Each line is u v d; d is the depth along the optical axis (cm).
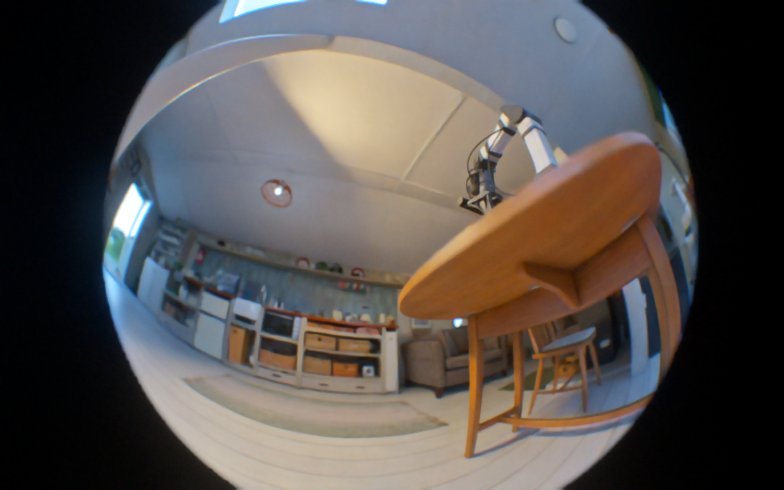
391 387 173.0
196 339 101.0
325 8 43.0
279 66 66.8
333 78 85.5
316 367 159.6
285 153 155.3
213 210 192.1
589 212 16.8
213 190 172.2
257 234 236.2
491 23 51.3
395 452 46.4
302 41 37.9
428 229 265.3
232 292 163.7
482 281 35.6
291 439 40.1
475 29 59.3
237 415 37.1
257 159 158.9
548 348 71.0
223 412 31.0
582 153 11.8
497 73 86.8
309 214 227.5
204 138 105.0
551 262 30.0
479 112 103.5
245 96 80.7
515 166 147.0
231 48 11.8
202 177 152.6
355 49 65.8
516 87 92.6
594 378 49.9
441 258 28.3
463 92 89.5
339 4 42.2
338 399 129.9
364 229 254.0
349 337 240.5
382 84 92.1
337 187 208.3
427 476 25.5
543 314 41.1
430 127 124.9
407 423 83.7
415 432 69.3
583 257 29.6
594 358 52.4
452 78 82.2
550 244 23.8
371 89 95.9
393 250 286.1
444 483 19.5
